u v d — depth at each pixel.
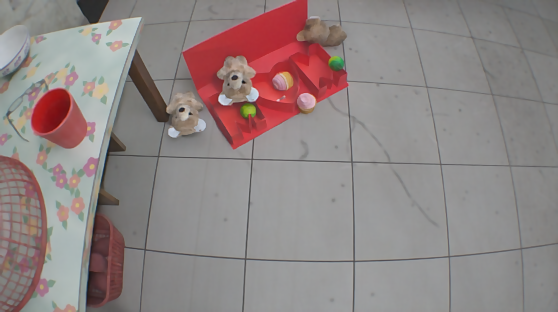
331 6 1.316
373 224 0.961
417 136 1.070
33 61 0.726
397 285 0.886
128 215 0.988
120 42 0.723
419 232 0.945
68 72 0.698
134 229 0.970
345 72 1.103
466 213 0.960
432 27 1.272
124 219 0.983
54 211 0.562
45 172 0.595
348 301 0.876
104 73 0.688
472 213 0.958
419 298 0.866
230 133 1.082
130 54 0.715
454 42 1.240
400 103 1.121
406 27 1.271
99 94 0.665
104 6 1.373
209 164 1.049
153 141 1.087
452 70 1.180
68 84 0.683
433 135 1.070
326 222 0.969
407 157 1.041
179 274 0.917
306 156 1.052
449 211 0.965
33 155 0.612
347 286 0.893
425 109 1.110
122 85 0.690
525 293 0.835
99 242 0.898
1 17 0.729
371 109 1.113
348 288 0.891
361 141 1.067
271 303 0.881
